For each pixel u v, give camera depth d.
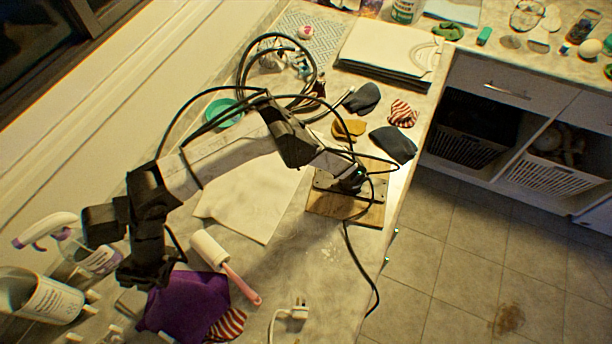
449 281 1.721
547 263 1.774
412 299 1.674
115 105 0.773
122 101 0.788
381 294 1.684
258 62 1.190
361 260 0.860
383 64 1.150
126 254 0.860
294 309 0.770
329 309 0.799
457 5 1.385
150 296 0.800
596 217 1.772
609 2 1.444
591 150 1.861
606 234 1.861
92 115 0.727
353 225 0.908
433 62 1.183
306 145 0.592
